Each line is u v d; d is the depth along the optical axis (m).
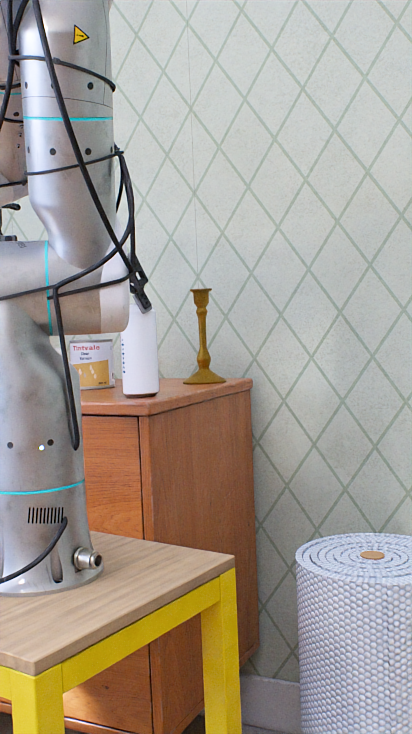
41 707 0.720
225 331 1.695
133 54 1.744
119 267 0.902
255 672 1.727
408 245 1.505
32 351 0.893
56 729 0.736
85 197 0.865
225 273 1.684
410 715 1.227
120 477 1.287
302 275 1.606
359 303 1.557
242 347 1.680
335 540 1.472
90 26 0.812
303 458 1.637
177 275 1.738
